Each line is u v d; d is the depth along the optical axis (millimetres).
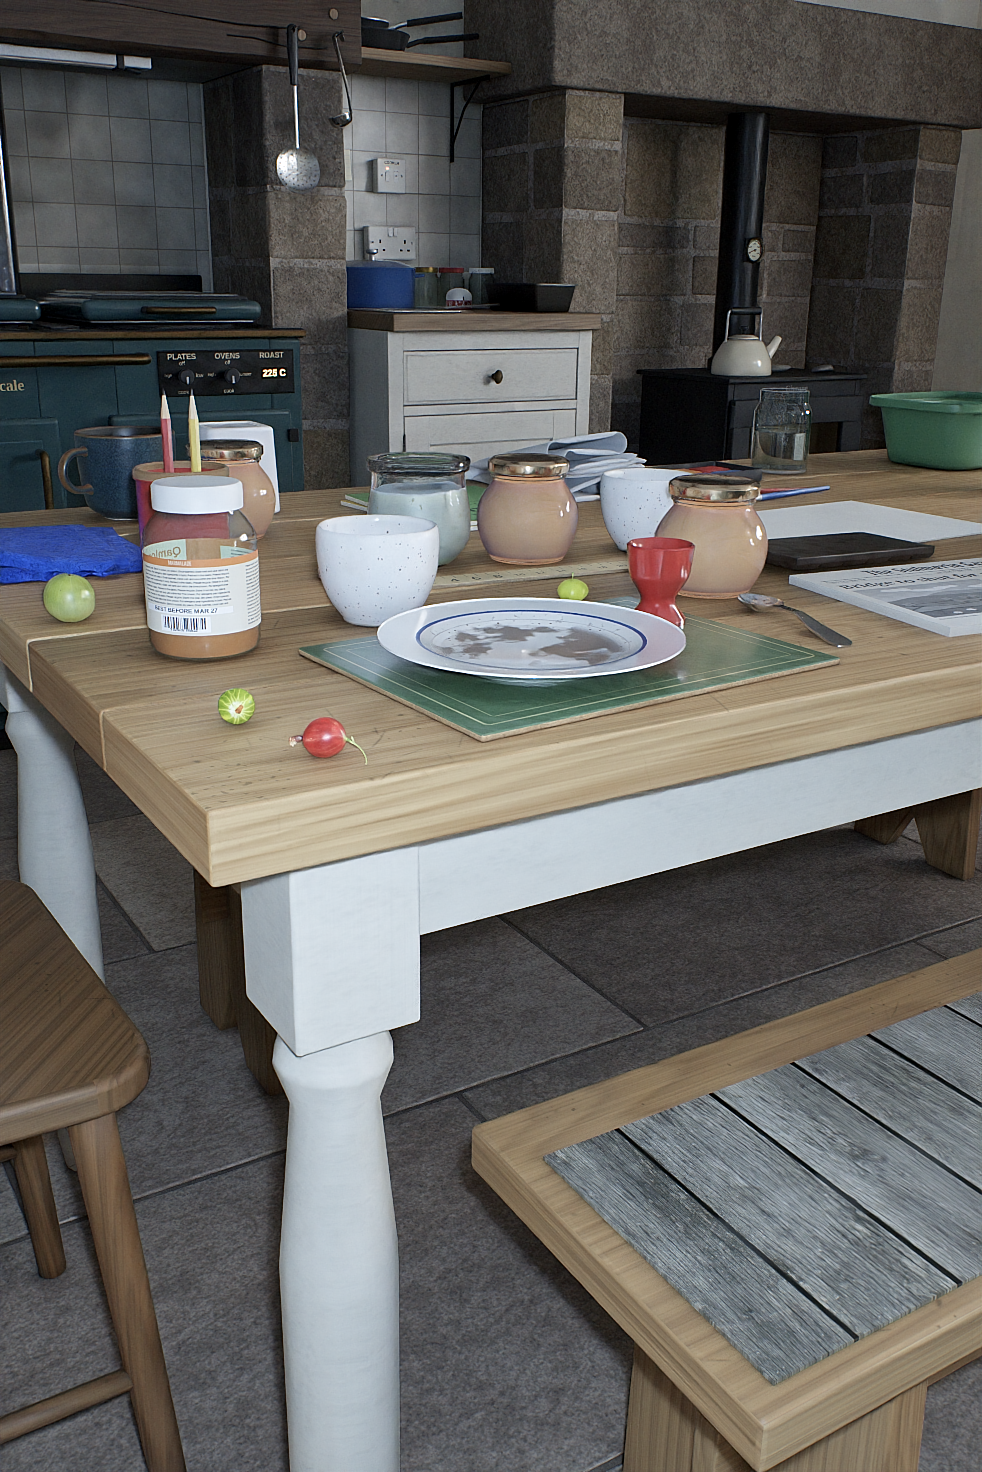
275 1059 797
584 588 1034
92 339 2712
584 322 3364
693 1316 731
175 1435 1063
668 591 941
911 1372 721
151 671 845
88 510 1415
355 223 3612
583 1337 1314
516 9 3391
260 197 3107
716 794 904
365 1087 788
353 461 3402
